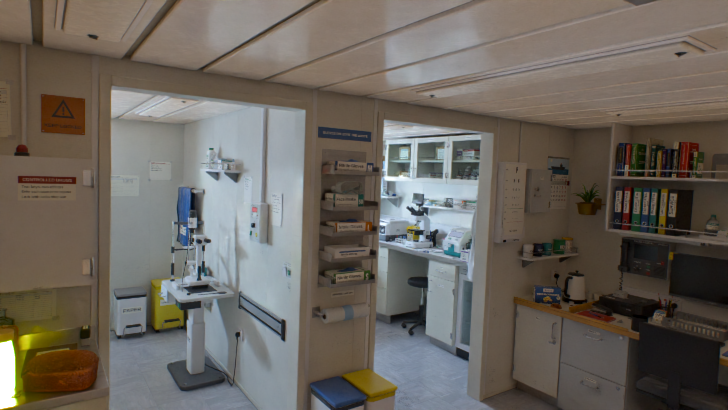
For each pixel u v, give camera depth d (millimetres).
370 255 2627
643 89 2172
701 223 3185
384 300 5149
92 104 1920
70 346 1839
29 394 1484
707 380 2492
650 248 3355
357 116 2676
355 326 2776
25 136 1788
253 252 3300
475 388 3491
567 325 3284
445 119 3075
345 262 2698
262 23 1414
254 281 3286
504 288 3556
